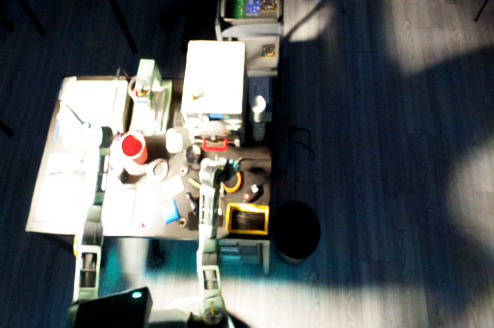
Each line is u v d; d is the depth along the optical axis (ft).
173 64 8.868
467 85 8.172
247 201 4.977
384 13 8.979
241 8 5.643
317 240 6.294
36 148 8.316
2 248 7.570
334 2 9.191
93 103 5.396
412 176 7.543
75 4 9.706
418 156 7.681
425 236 7.119
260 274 7.066
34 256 7.472
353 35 8.819
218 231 4.908
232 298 6.951
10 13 9.764
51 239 5.548
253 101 4.728
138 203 5.116
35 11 9.722
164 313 3.648
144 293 3.020
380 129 7.944
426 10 8.935
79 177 5.277
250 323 6.784
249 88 5.370
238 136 4.906
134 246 7.413
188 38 9.103
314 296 6.873
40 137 8.406
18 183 8.049
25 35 9.464
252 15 5.591
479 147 7.661
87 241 4.262
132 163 5.331
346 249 7.128
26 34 9.473
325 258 7.094
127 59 8.997
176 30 9.209
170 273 7.184
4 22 9.360
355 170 7.663
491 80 8.178
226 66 4.827
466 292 6.724
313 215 6.435
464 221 7.166
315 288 6.920
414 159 7.664
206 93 4.706
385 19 8.917
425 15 8.886
